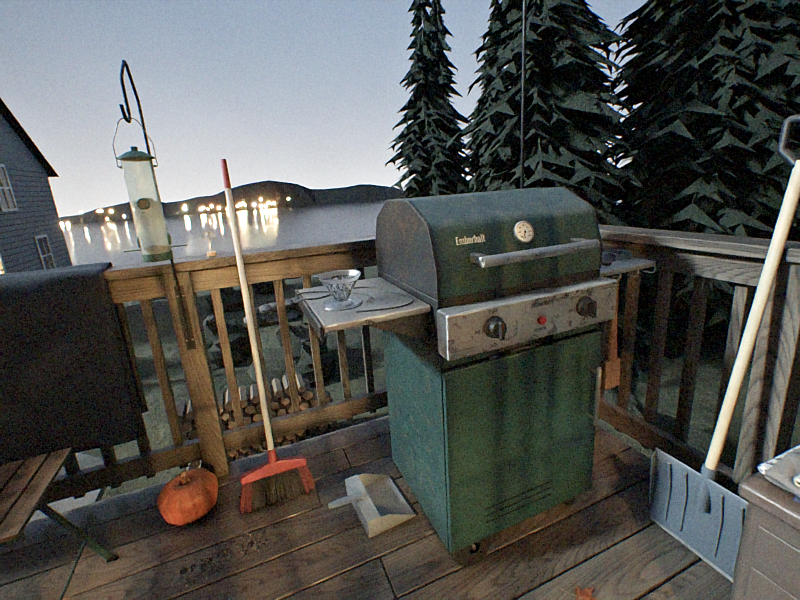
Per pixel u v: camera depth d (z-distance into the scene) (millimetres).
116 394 1455
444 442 1100
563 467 1297
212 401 1632
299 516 1479
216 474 1703
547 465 1264
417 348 1170
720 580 1156
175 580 1264
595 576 1191
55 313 1326
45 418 1370
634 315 1614
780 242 1046
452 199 1116
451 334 966
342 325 941
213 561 1321
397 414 1449
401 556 1295
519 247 1077
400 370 1343
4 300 1267
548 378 1183
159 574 1288
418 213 1030
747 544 838
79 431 1432
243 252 1598
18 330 1294
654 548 1266
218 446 1681
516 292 1096
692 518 1238
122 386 1455
